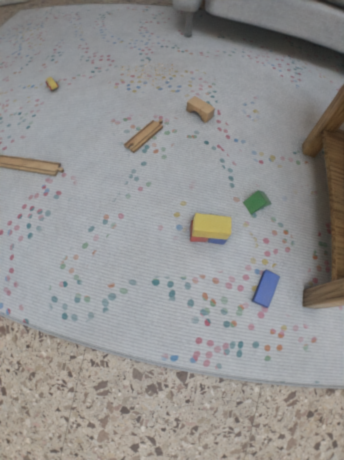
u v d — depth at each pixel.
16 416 0.427
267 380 0.468
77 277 0.545
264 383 0.470
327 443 0.409
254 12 0.683
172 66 0.823
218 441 0.424
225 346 0.496
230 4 0.683
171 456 0.412
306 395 0.456
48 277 0.542
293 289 0.541
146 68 0.816
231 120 0.723
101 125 0.707
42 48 0.896
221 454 0.413
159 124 0.695
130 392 0.463
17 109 0.744
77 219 0.596
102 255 0.565
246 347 0.495
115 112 0.728
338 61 0.920
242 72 0.823
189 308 0.525
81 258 0.561
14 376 0.461
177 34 0.921
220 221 0.515
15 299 0.520
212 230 0.508
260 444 0.419
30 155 0.668
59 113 0.730
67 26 0.971
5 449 0.394
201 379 0.476
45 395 0.451
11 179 0.638
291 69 0.853
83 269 0.552
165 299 0.532
